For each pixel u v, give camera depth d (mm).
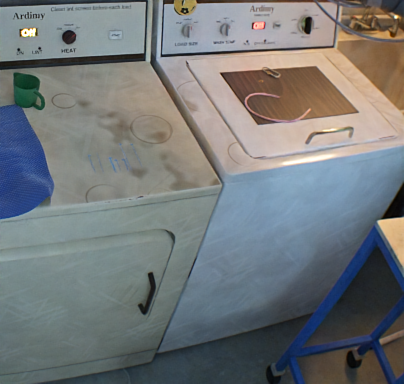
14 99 1377
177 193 1165
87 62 1548
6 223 1103
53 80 1473
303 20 1674
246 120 1387
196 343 1747
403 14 1149
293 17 1680
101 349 1547
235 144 1306
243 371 1698
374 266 2087
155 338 1584
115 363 1635
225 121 1385
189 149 1281
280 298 1697
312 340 1797
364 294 1967
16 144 1250
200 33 1618
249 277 1541
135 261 1254
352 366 1673
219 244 1384
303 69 1614
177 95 1471
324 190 1361
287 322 1866
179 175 1206
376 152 1323
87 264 1217
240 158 1265
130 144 1281
